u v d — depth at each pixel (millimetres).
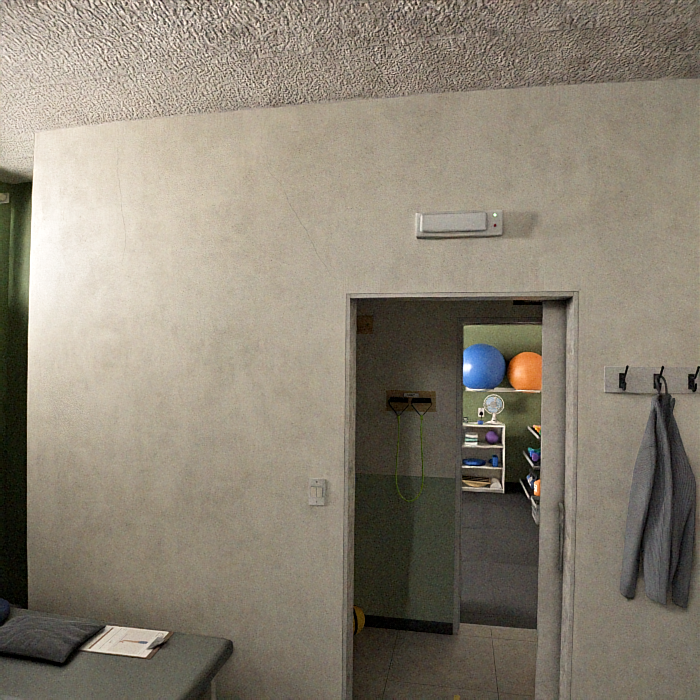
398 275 2252
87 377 2535
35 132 2614
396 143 2262
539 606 2282
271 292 2360
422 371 3567
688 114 2038
